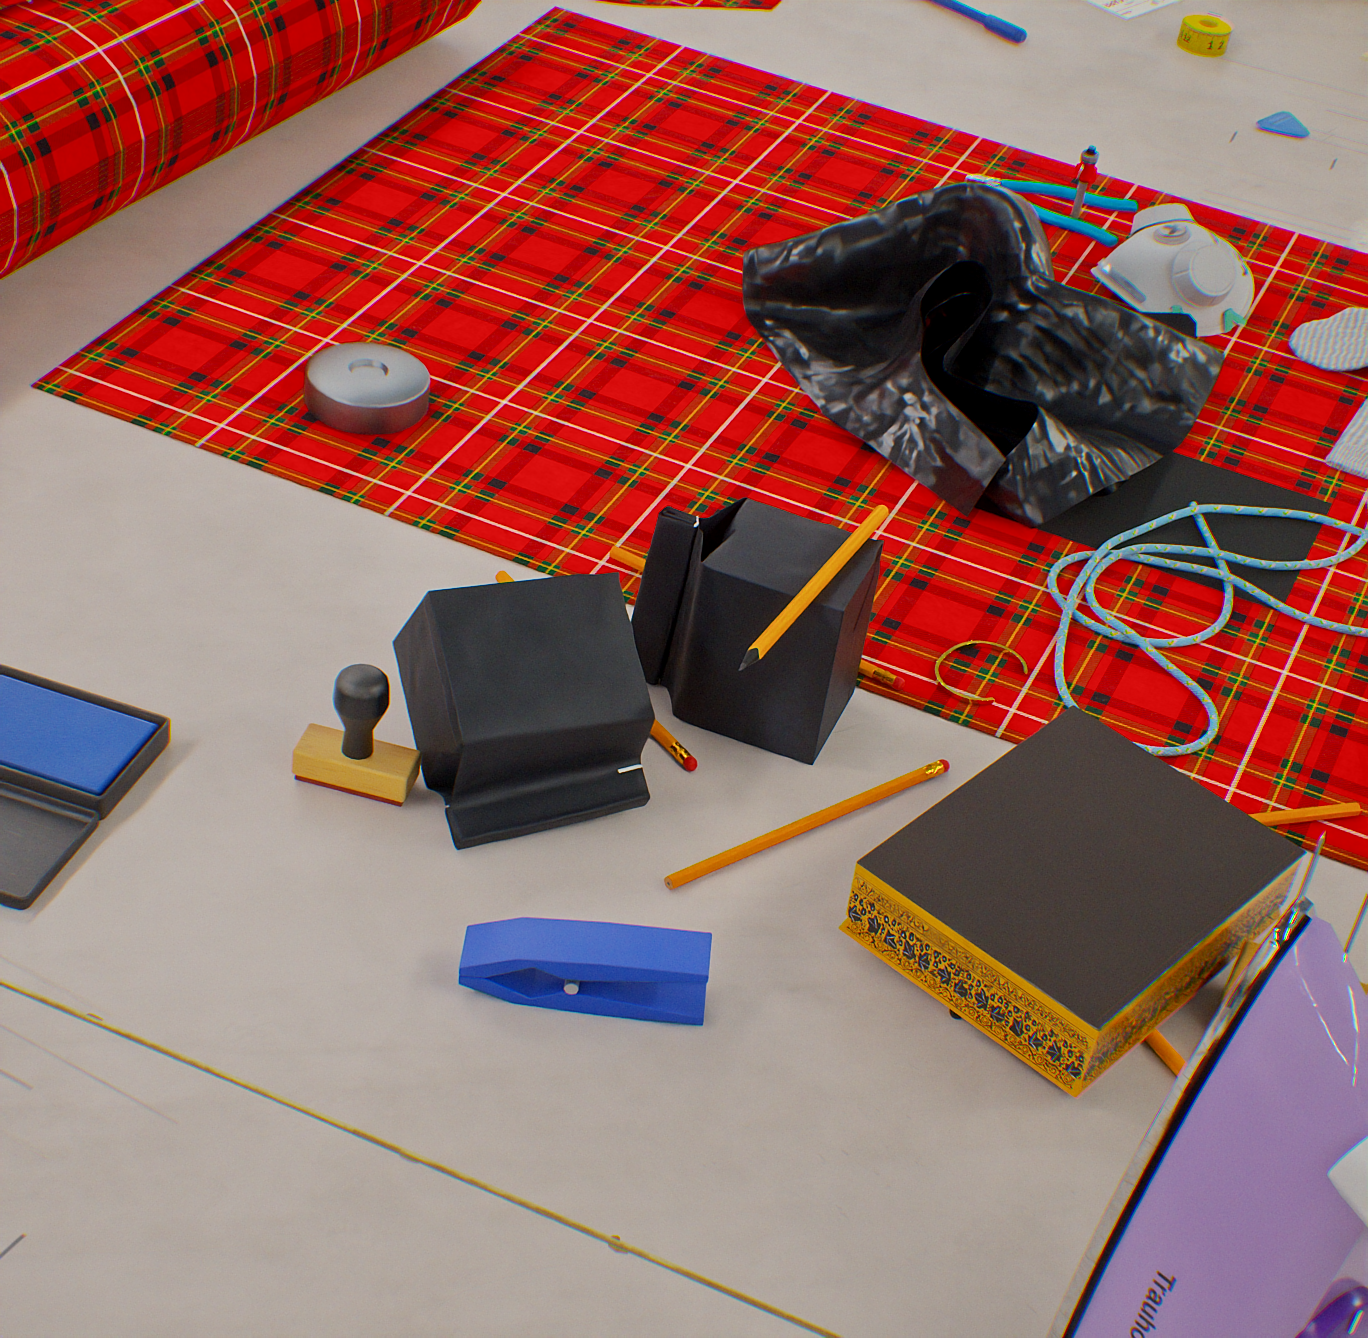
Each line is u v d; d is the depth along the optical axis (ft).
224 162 6.183
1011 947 4.102
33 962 4.055
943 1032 4.196
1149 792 4.424
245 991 4.064
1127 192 6.688
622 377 5.648
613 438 5.450
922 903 4.149
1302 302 6.337
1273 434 5.822
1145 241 6.145
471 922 4.252
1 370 5.353
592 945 4.093
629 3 7.211
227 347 5.529
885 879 4.178
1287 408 5.921
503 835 4.392
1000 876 4.220
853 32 7.266
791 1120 4.001
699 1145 3.936
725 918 4.340
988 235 5.866
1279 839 4.379
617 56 6.926
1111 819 4.359
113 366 5.411
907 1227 3.864
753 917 4.351
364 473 5.226
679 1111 3.985
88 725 4.441
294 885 4.266
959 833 4.283
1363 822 4.763
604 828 4.479
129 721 4.463
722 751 4.687
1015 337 5.741
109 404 5.298
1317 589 5.351
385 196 6.147
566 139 6.506
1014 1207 3.923
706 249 6.154
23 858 4.219
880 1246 3.829
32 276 5.659
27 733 4.404
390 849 4.365
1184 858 4.312
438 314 5.754
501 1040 4.053
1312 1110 3.114
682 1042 4.101
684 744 4.688
